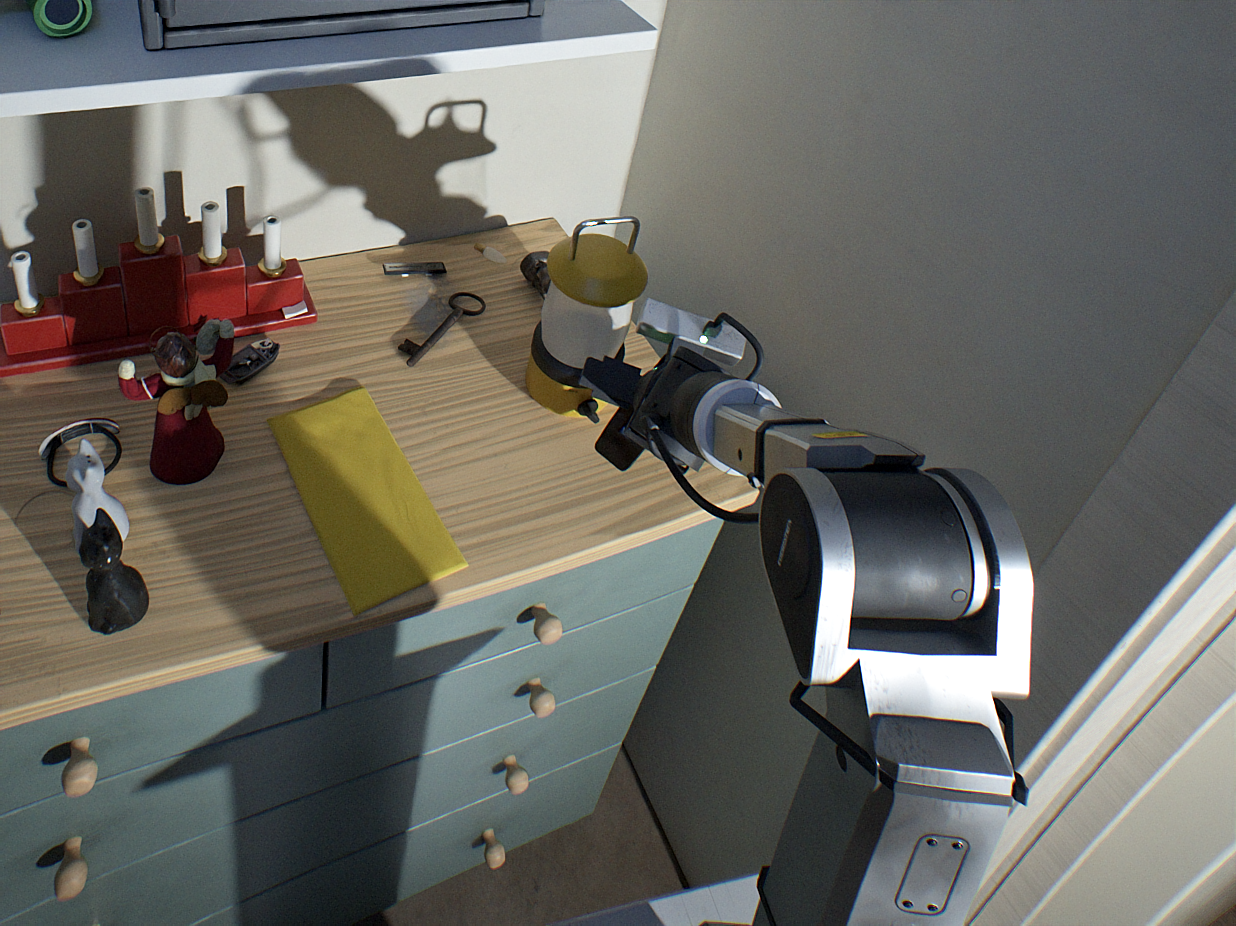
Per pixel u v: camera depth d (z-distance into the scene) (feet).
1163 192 1.702
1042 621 1.968
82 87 1.805
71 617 2.053
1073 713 1.947
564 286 2.590
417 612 2.180
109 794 2.212
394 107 3.271
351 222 3.442
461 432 2.710
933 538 1.047
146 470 2.489
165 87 1.865
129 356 2.890
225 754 2.310
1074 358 1.899
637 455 2.431
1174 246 1.688
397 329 3.122
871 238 2.510
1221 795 2.055
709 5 3.224
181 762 2.255
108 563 1.924
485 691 2.646
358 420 2.723
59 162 2.928
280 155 3.201
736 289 3.148
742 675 3.145
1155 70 1.705
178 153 3.062
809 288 2.775
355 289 3.303
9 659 1.944
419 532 2.359
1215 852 2.091
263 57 1.978
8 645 1.973
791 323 2.863
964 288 2.191
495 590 2.257
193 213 3.189
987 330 2.123
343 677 2.309
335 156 3.281
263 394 2.803
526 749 3.001
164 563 2.218
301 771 2.506
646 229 3.722
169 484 2.452
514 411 2.799
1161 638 1.789
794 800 1.136
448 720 2.663
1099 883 2.344
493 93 3.392
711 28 3.221
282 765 2.449
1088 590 1.862
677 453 1.816
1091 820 2.148
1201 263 1.643
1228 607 1.819
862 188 2.541
